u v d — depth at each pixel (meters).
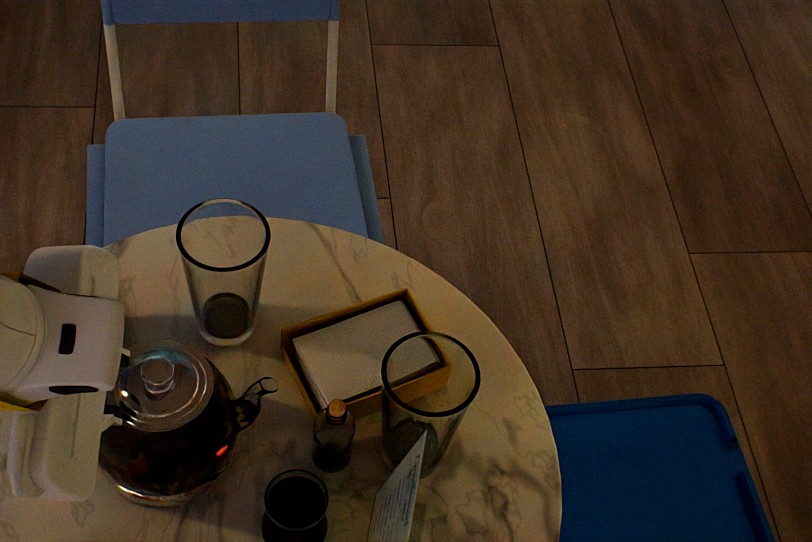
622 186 2.367
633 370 2.089
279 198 1.638
